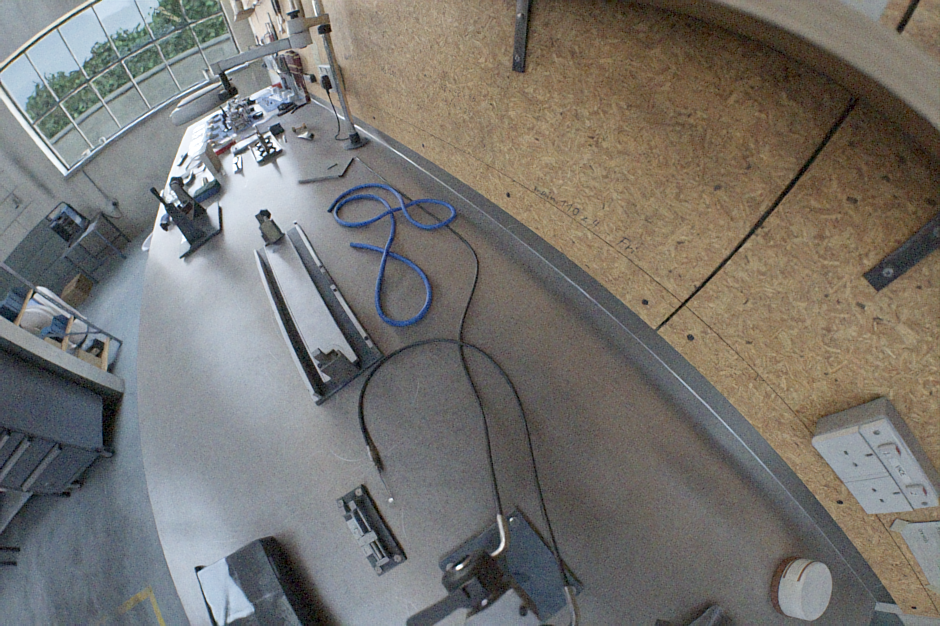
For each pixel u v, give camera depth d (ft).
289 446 1.076
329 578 0.803
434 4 0.939
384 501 0.994
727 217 0.689
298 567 0.807
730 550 0.836
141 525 2.416
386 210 1.922
